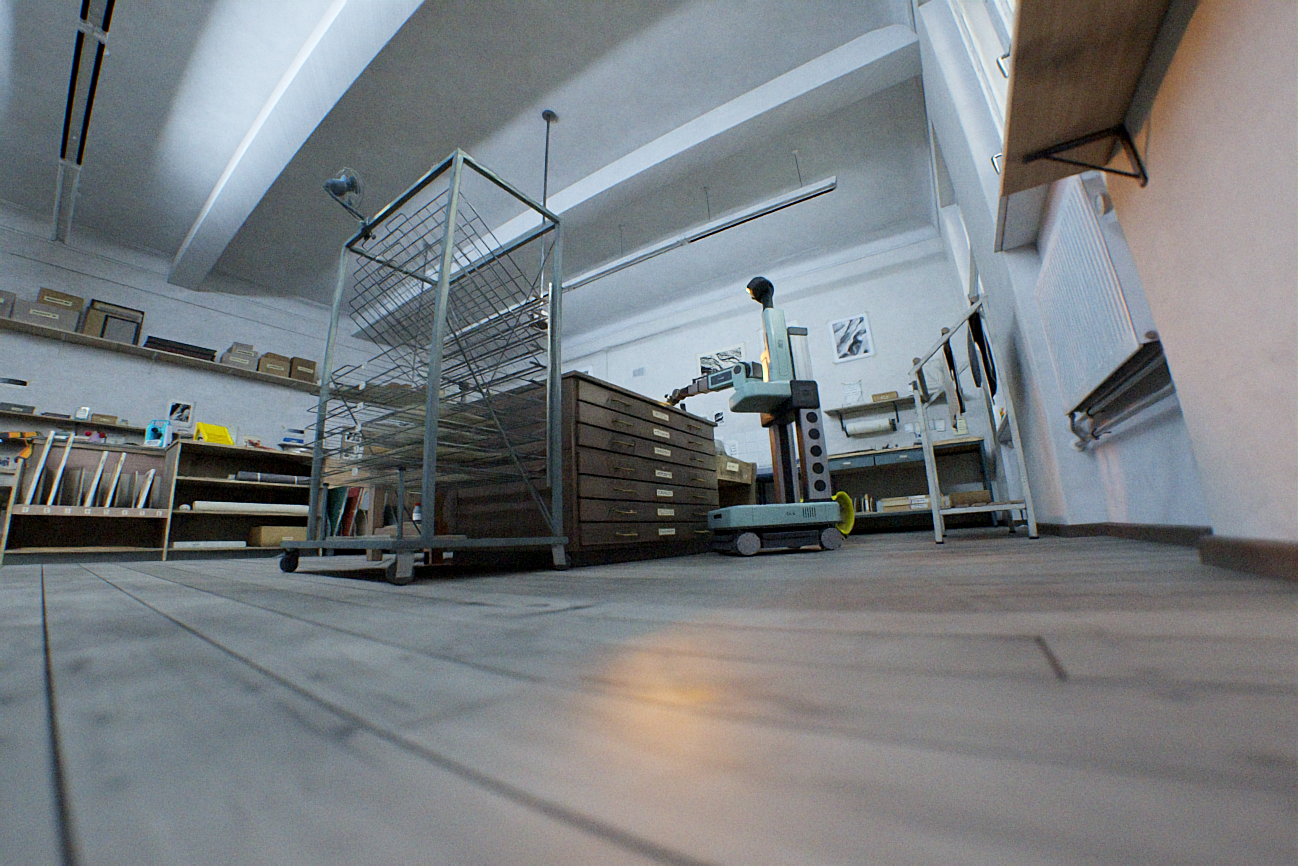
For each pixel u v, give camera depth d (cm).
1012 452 333.0
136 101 308.2
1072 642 38.8
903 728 25.8
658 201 479.2
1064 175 91.0
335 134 361.1
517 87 334.5
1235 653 31.0
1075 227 122.7
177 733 26.1
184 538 309.1
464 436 178.4
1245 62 47.2
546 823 18.3
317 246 509.8
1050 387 191.3
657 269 614.9
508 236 493.1
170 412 495.4
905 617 57.1
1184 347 74.9
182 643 50.4
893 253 536.8
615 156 413.0
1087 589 63.7
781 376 239.9
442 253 152.6
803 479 234.3
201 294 534.5
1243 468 64.0
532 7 275.6
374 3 243.0
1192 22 53.5
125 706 30.1
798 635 52.6
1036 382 198.1
